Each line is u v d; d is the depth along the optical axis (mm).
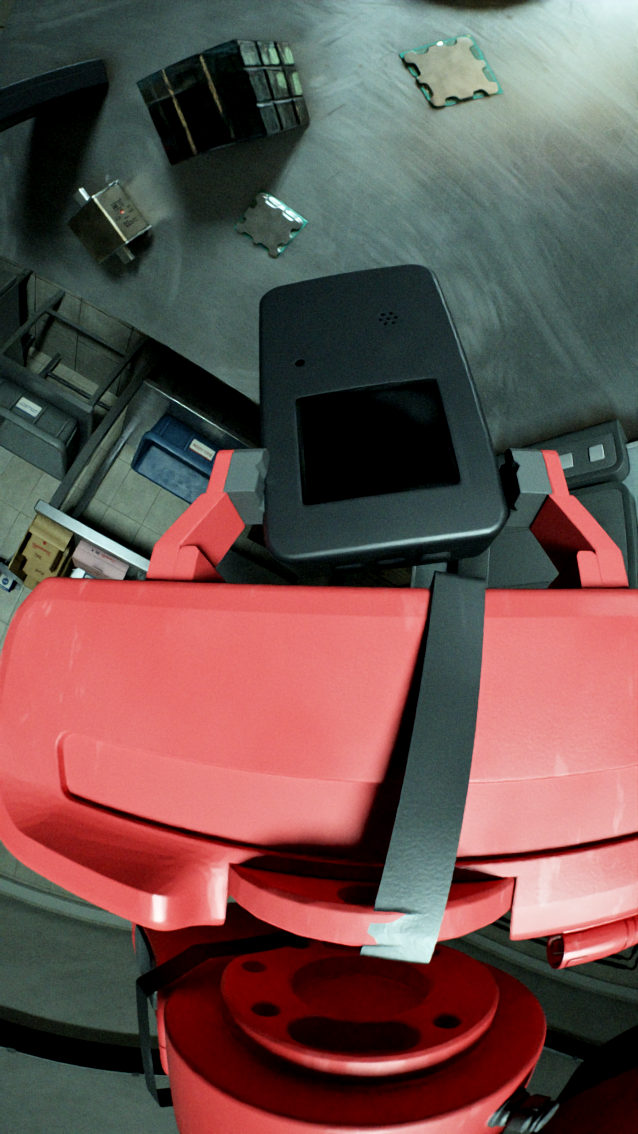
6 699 76
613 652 69
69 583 93
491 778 64
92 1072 388
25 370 1187
